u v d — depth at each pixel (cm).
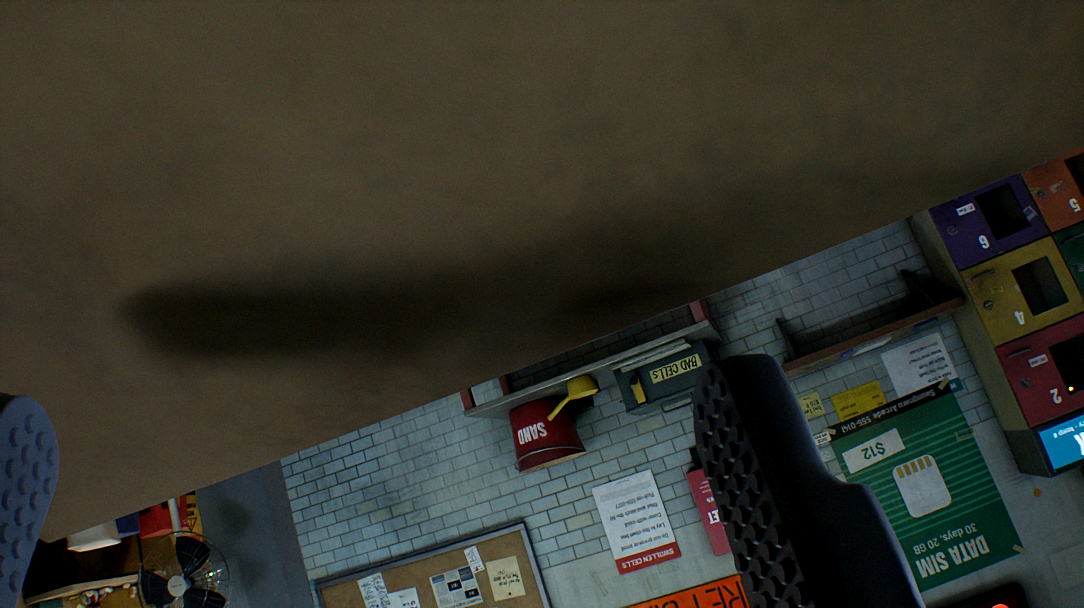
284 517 290.3
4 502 9.3
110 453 14.9
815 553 8.7
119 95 9.4
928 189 12.1
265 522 300.1
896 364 230.7
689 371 226.8
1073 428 185.1
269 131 10.1
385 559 273.3
